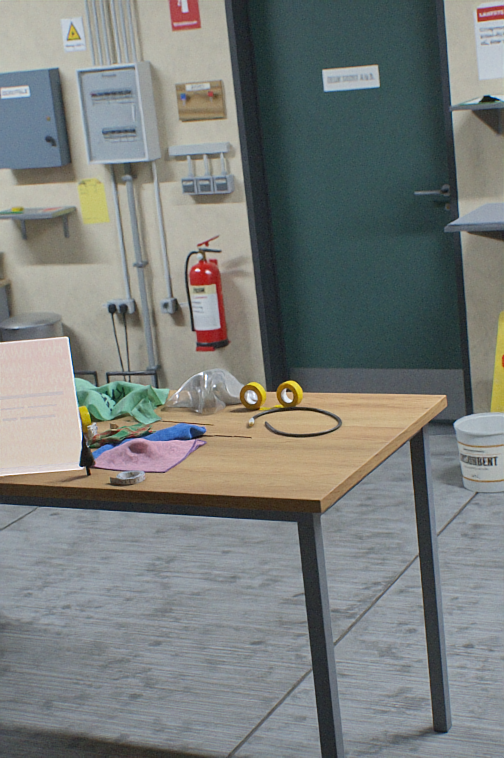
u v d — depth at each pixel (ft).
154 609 16.335
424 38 20.519
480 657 14.287
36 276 23.886
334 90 21.304
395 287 21.725
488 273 20.529
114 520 19.416
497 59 19.661
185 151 21.962
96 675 14.837
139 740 13.395
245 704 13.861
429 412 11.971
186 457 11.382
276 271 22.465
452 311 21.437
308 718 13.453
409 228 21.379
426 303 21.580
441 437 21.421
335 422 11.883
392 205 21.397
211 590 16.693
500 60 19.647
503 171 20.042
